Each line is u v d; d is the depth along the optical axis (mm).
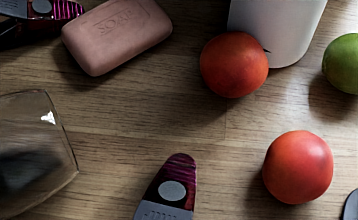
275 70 399
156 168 356
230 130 372
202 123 375
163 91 388
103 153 361
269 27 346
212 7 432
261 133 371
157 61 402
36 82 392
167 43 411
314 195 314
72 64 400
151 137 368
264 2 324
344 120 377
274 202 343
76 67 399
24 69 398
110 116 377
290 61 390
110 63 378
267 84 393
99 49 375
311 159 305
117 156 360
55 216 336
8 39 407
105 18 390
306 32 354
